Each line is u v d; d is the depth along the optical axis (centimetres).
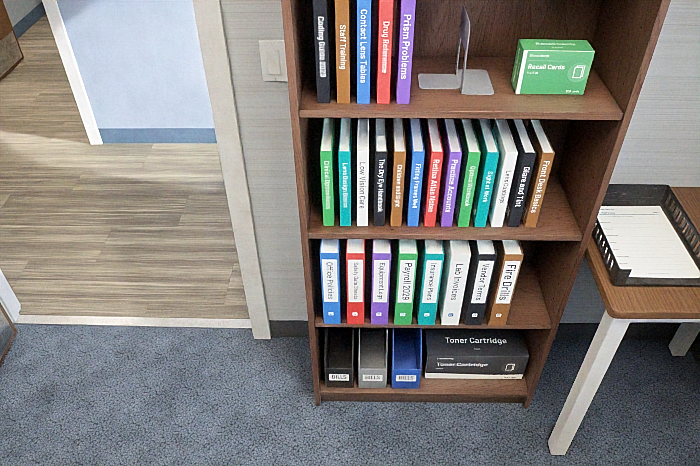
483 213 150.3
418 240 175.8
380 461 189.6
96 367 217.9
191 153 324.9
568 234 150.9
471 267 165.4
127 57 298.7
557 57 126.9
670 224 159.9
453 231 152.1
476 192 151.0
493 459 189.6
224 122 163.3
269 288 210.5
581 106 128.7
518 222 152.0
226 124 163.7
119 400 207.2
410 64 123.6
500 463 188.6
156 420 201.3
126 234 274.4
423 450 192.4
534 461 188.9
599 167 139.8
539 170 140.9
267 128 166.2
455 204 157.5
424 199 153.3
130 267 257.9
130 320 234.6
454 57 147.4
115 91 311.9
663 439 193.7
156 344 226.0
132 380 213.6
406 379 196.6
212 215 284.3
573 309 214.5
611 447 192.0
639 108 158.9
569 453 190.7
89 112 318.9
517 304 180.7
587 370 159.7
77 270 256.7
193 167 314.8
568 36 143.6
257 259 198.7
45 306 240.9
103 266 258.5
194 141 331.7
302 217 147.7
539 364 186.5
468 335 200.9
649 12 114.5
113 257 262.7
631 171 173.0
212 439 195.9
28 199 295.3
